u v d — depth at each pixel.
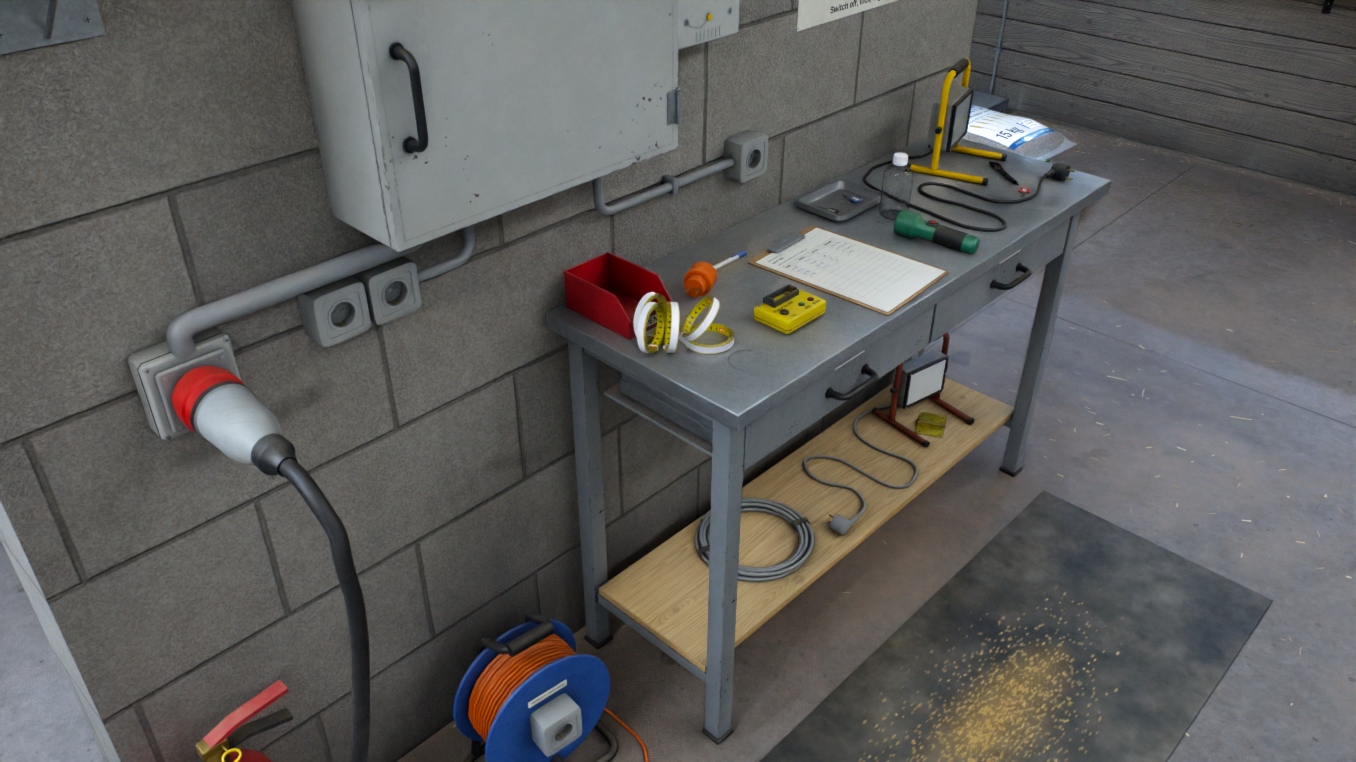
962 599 2.422
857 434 2.648
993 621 2.364
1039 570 2.502
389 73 1.269
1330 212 4.266
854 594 2.442
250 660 1.688
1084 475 2.817
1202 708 2.166
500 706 1.867
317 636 1.774
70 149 1.200
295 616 1.721
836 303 1.881
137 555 1.465
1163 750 2.073
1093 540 2.592
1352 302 3.628
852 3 2.182
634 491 2.296
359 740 1.371
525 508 2.045
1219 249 3.979
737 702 2.179
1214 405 3.097
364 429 1.674
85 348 1.300
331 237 1.494
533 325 1.864
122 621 1.488
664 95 1.634
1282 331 3.461
